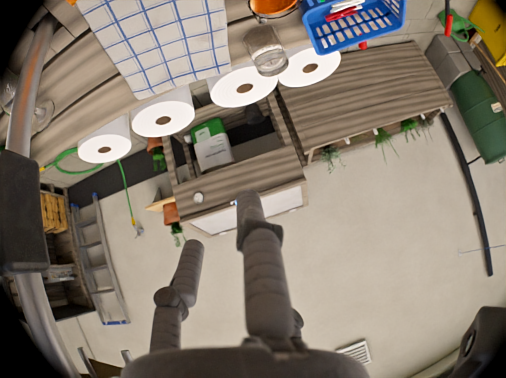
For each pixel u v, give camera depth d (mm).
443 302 1783
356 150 2123
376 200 2032
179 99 687
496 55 1338
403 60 1775
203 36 431
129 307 2030
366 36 454
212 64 513
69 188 2318
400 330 1787
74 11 240
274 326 60
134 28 342
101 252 2156
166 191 2205
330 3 339
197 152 1862
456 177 1988
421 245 1918
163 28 373
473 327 64
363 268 1939
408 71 1753
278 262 83
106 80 446
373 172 2076
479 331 53
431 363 1651
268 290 70
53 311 1587
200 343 1922
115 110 541
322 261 1983
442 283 1824
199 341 1926
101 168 2288
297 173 1572
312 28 486
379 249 1954
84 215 2248
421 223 1954
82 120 508
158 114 702
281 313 63
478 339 50
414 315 1799
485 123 1611
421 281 1856
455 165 2009
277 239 95
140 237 2148
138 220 2180
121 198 2237
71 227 2198
